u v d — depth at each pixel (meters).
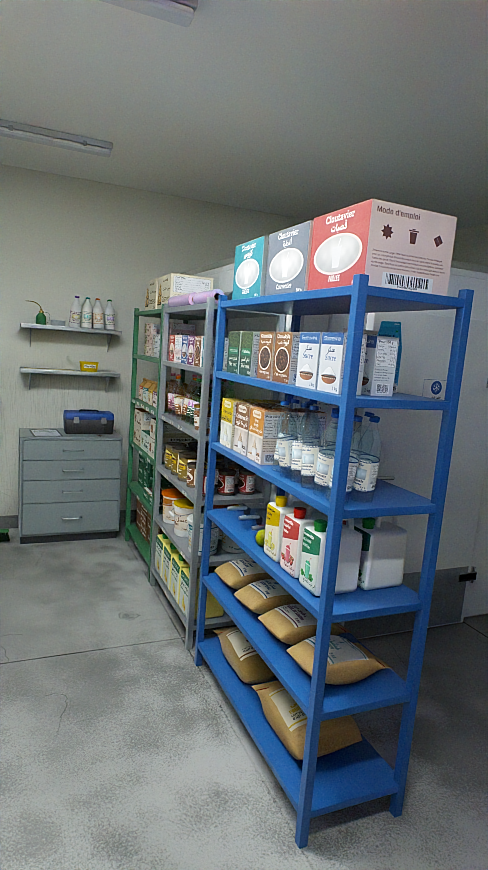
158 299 4.071
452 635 3.566
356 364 1.690
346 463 1.740
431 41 2.238
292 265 2.132
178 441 3.953
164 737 2.454
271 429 2.346
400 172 3.846
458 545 3.572
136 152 3.848
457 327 1.837
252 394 3.463
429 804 2.196
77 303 4.582
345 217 1.800
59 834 1.942
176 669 2.969
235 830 2.011
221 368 2.761
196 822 2.032
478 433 3.467
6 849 1.871
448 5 2.003
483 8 2.005
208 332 2.884
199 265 5.109
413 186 4.137
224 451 2.643
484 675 3.136
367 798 2.045
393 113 2.925
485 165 3.586
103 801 2.093
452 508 3.494
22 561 4.200
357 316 1.661
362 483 1.854
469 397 3.386
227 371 2.732
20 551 4.386
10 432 4.734
